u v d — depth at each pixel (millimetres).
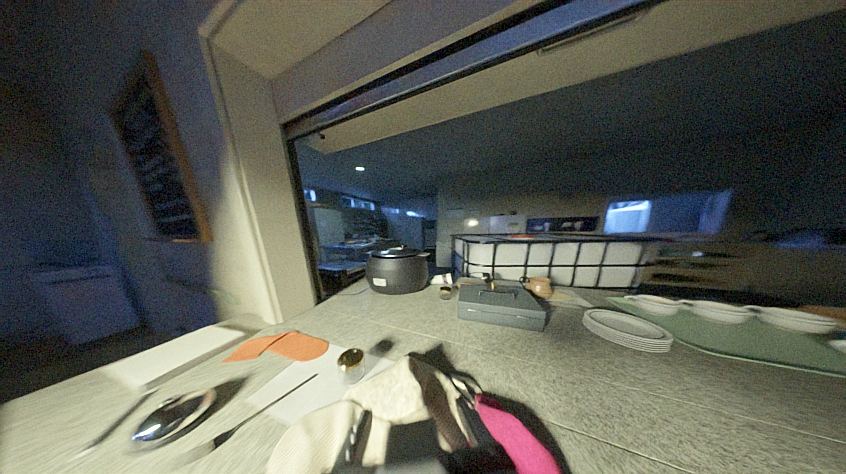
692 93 1587
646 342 382
